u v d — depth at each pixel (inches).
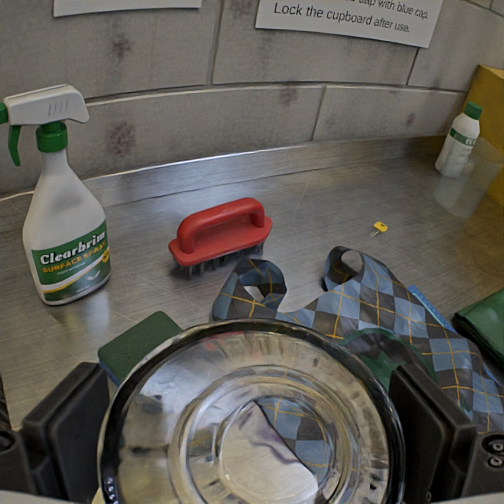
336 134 31.56
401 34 26.97
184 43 20.71
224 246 22.10
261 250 24.46
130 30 18.66
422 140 36.63
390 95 31.30
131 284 21.00
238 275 21.28
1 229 21.81
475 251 28.24
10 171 20.42
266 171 29.84
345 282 21.29
